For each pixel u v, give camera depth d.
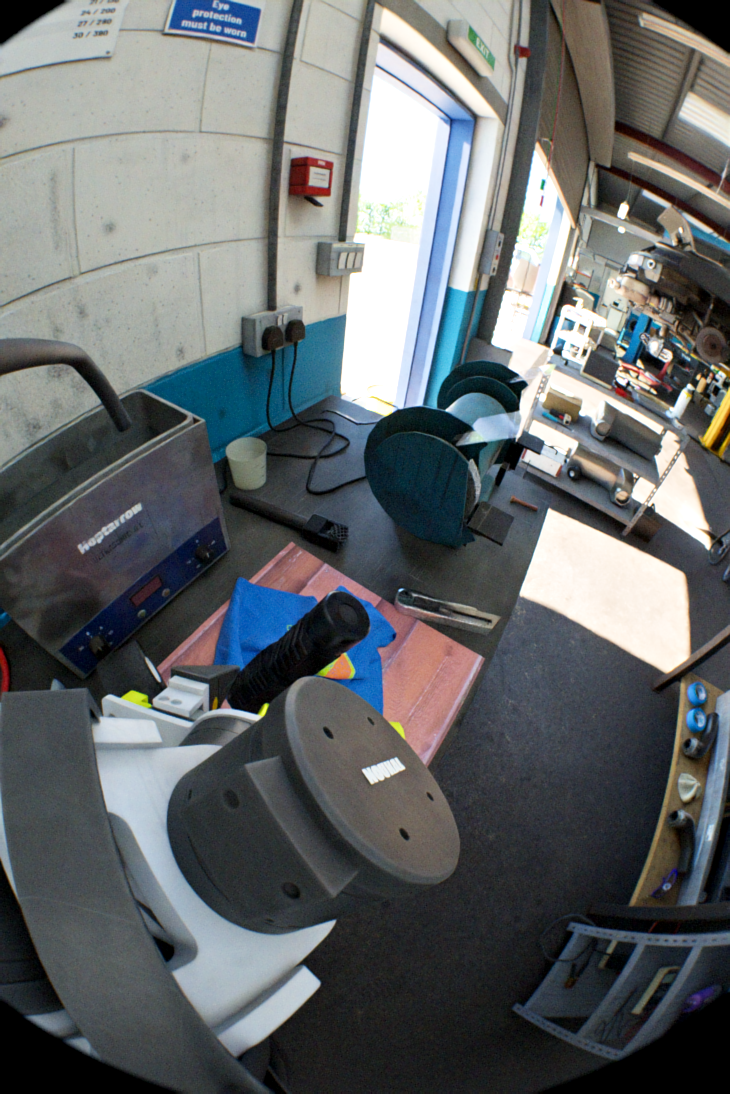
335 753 0.060
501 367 0.622
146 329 0.495
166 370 0.575
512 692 1.337
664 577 1.857
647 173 3.525
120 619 0.421
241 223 0.515
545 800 1.003
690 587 1.810
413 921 0.692
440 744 0.414
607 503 2.113
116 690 0.336
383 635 0.509
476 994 0.421
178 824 0.054
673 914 0.291
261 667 0.217
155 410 0.462
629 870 0.706
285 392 0.906
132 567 0.412
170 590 0.494
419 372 2.041
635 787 0.982
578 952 0.442
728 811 0.636
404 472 0.505
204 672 0.193
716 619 1.620
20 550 0.257
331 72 0.358
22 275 0.261
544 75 0.710
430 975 0.515
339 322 0.938
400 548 0.647
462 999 0.411
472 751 1.161
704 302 1.870
